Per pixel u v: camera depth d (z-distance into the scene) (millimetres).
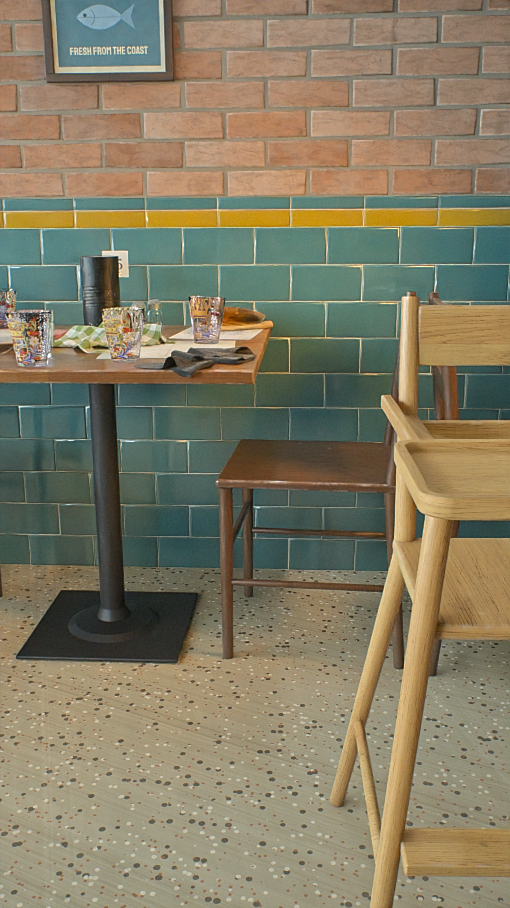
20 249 2423
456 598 1091
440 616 1040
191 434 2535
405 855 1028
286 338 2446
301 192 2339
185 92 2291
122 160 2345
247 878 1383
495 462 954
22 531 2648
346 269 2385
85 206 2381
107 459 2116
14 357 1849
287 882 1374
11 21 2273
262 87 2275
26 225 2405
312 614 2326
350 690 1943
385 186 2323
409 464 903
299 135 2301
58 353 1905
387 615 1344
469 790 1597
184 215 2372
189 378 1673
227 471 2027
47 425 2554
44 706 1884
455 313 1240
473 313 1239
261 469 2042
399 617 2000
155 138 2327
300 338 2444
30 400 2537
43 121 2331
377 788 1604
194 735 1774
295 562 2621
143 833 1487
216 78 2278
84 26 2253
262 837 1476
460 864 1013
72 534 2642
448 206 2324
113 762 1686
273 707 1876
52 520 2634
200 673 2021
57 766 1674
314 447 2244
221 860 1423
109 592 2206
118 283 2223
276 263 2391
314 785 1613
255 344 2035
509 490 853
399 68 2243
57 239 2410
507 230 2331
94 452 2118
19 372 1690
